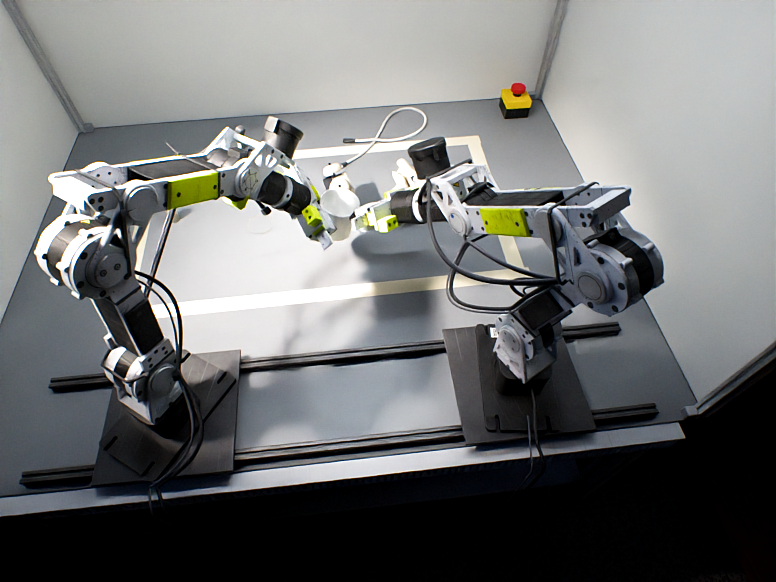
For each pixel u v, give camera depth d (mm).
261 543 1505
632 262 523
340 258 1091
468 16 1246
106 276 561
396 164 1277
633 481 1605
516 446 845
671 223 914
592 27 1122
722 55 752
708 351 847
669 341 953
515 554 1483
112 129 1374
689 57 824
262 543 1505
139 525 1322
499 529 1524
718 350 823
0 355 952
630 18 976
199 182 635
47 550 1422
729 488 1397
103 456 809
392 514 1552
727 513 1413
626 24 992
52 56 1209
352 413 879
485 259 1087
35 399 898
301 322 993
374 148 1315
